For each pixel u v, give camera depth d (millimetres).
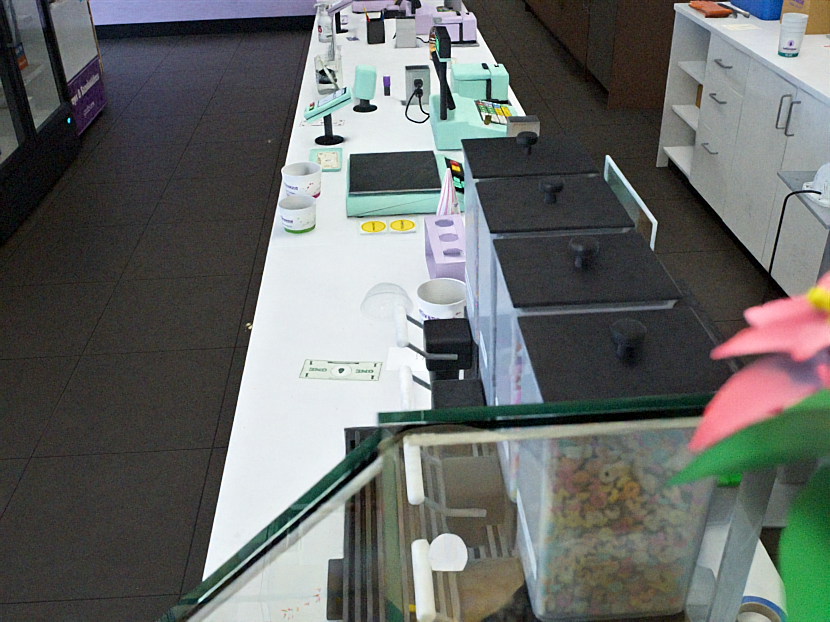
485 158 1045
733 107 3675
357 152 2601
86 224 4259
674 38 4353
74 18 5295
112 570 2289
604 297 744
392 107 2986
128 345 3269
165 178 4771
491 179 1011
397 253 2003
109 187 4679
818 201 2016
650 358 661
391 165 2287
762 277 3605
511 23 7966
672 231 4013
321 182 2399
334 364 1608
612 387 629
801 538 211
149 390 3009
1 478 2621
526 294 752
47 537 2400
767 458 244
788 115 3112
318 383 1557
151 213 4354
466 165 2483
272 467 1360
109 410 2912
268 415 1478
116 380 3067
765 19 3895
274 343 1678
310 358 1629
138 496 2539
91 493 2554
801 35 3277
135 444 2751
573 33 6472
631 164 4770
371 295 1834
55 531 2419
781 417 260
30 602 2198
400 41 3712
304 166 2336
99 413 2899
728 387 224
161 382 3050
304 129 2804
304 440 1417
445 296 1749
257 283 3674
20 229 4230
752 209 3545
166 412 2895
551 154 1051
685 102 4540
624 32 5376
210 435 2782
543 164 1023
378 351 1644
